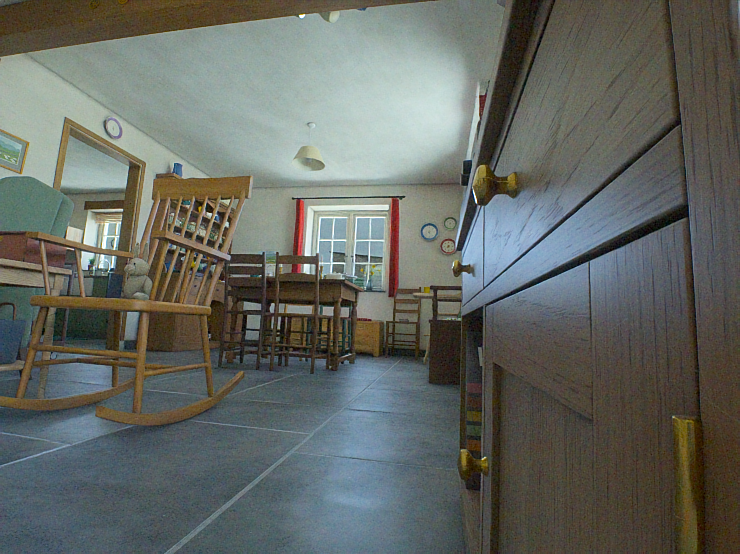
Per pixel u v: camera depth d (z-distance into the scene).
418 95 3.377
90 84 3.381
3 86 2.828
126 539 0.647
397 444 1.278
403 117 3.750
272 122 3.955
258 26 2.644
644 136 0.106
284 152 4.655
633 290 0.111
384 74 3.112
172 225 1.887
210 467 0.997
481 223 0.526
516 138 0.290
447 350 2.751
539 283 0.219
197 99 3.579
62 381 2.066
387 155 4.613
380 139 4.221
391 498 0.870
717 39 0.075
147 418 1.253
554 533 0.200
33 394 1.705
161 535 0.667
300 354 3.646
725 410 0.072
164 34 2.745
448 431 1.468
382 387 2.462
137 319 4.258
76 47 2.897
